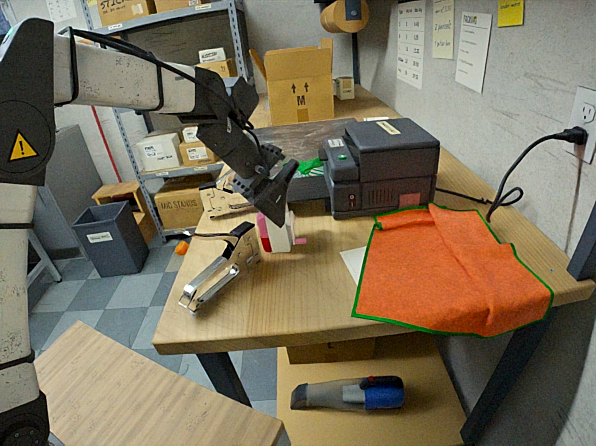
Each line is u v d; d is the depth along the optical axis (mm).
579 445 477
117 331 1606
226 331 450
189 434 328
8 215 207
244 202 783
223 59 1732
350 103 1609
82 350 436
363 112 1426
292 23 1940
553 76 493
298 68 1239
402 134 629
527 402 651
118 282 1961
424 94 1099
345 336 452
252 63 2066
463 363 1003
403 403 941
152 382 388
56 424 333
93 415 347
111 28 1512
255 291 515
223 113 417
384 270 522
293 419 980
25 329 231
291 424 966
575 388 499
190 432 330
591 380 461
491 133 727
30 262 2235
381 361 1131
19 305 225
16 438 207
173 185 2275
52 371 403
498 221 611
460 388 1032
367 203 648
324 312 464
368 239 605
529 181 611
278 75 1250
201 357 513
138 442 319
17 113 190
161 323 471
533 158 589
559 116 498
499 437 771
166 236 2383
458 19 774
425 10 960
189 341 442
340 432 929
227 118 454
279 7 1880
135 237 2022
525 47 548
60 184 1950
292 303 486
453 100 893
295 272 546
